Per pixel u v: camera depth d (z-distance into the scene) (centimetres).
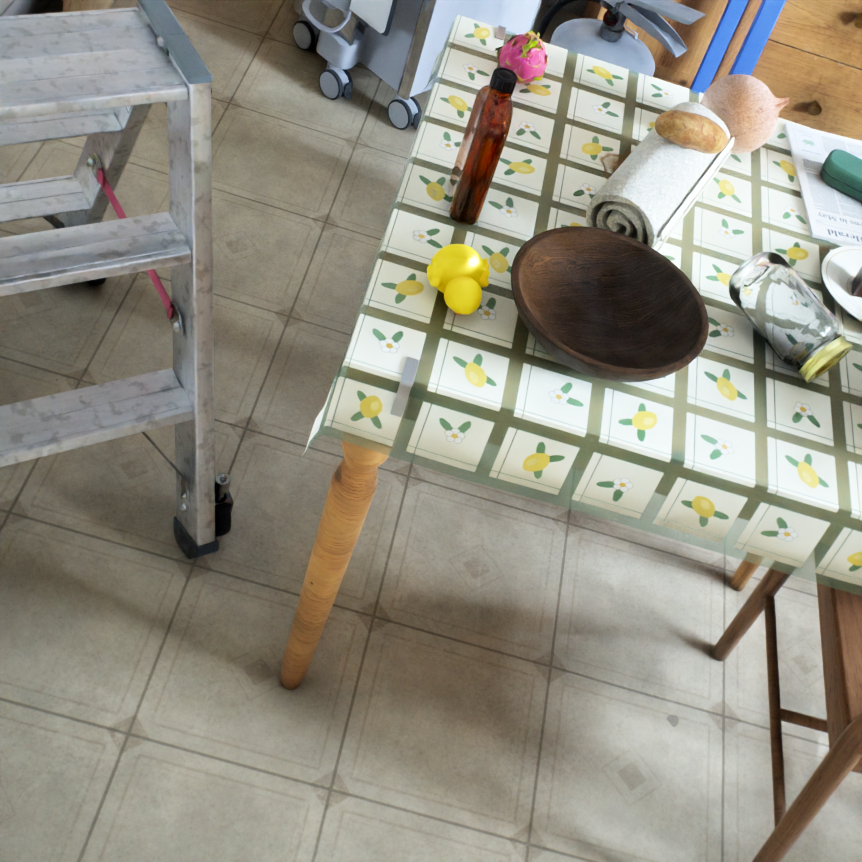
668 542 247.2
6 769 184.7
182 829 185.3
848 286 191.0
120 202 273.1
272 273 270.2
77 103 174.8
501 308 168.3
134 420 197.6
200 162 187.1
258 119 305.5
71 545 212.8
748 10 325.5
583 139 200.7
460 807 198.7
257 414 242.6
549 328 164.9
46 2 314.1
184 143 187.6
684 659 229.1
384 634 216.6
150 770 190.1
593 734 213.8
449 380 156.7
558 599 231.0
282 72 321.3
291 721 201.3
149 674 200.6
